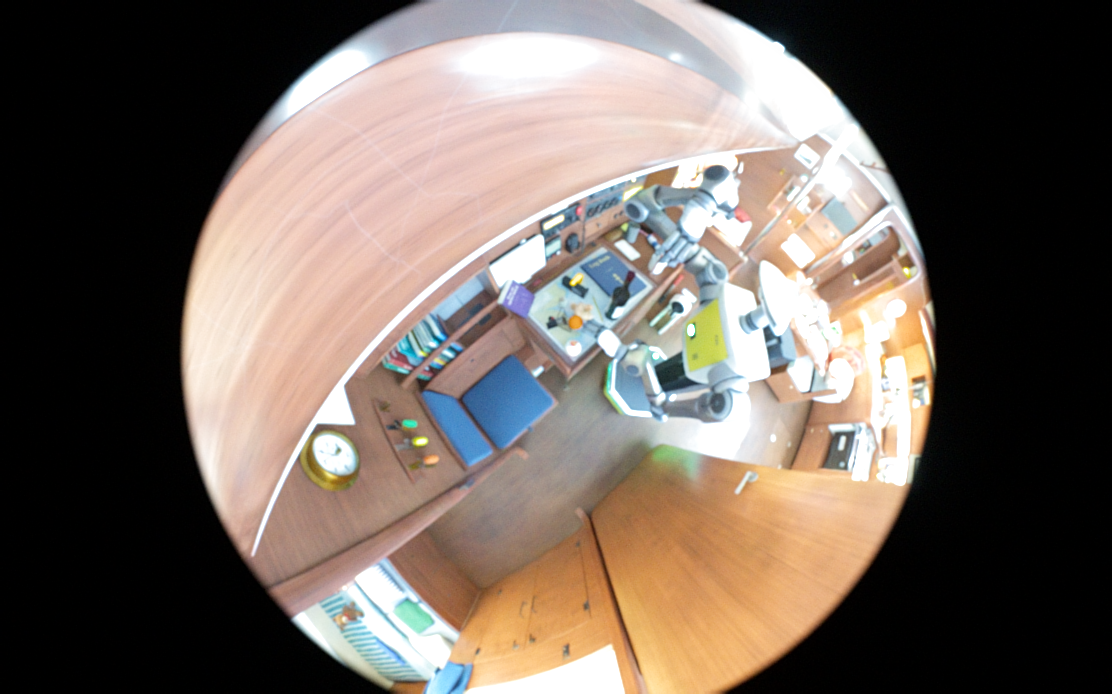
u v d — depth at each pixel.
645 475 1.180
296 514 0.093
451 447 0.663
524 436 1.495
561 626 0.436
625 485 1.263
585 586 0.641
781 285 0.289
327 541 0.109
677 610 0.260
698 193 0.313
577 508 1.309
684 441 1.445
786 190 1.092
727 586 0.230
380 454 0.356
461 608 0.727
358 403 0.392
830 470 0.719
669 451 1.194
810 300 1.093
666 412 0.762
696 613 0.214
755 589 0.163
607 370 1.547
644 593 0.395
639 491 1.068
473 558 1.136
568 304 0.914
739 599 0.170
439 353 0.715
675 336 1.739
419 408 0.684
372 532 0.192
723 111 0.050
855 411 0.727
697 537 0.477
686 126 0.056
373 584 0.510
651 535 0.664
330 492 0.174
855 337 1.017
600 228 0.989
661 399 0.794
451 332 0.797
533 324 0.886
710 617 0.177
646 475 1.171
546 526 1.261
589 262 0.967
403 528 0.250
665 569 0.443
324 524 0.125
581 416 1.540
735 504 0.464
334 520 0.146
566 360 0.834
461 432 0.772
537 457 1.444
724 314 0.479
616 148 0.055
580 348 0.803
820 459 0.914
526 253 0.703
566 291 0.936
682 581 0.350
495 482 1.377
